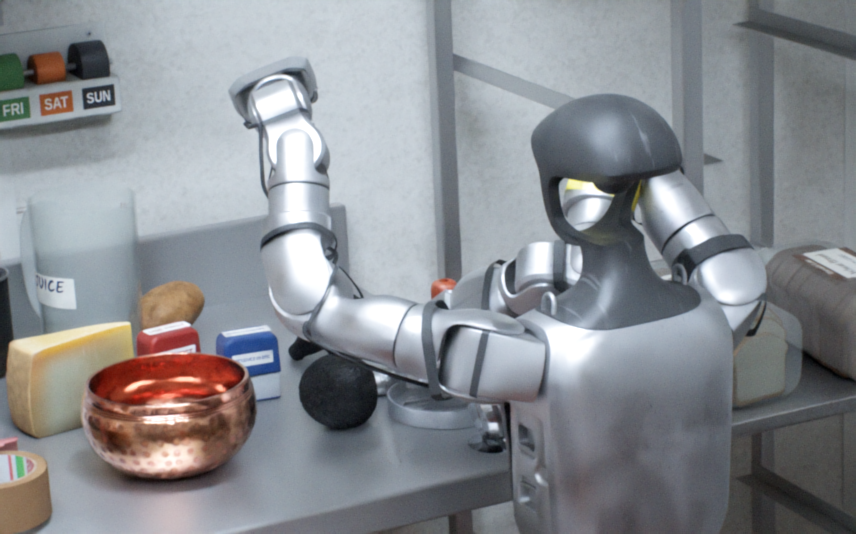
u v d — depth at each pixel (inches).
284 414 109.40
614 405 91.54
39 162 119.89
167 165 122.87
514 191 132.03
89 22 119.27
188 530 97.56
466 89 129.24
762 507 140.71
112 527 98.16
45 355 106.96
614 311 91.50
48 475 98.83
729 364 94.21
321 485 101.40
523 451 94.29
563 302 92.58
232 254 124.31
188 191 123.72
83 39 119.18
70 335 108.24
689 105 104.61
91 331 108.61
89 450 106.24
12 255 120.37
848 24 138.83
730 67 136.15
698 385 93.25
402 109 127.87
